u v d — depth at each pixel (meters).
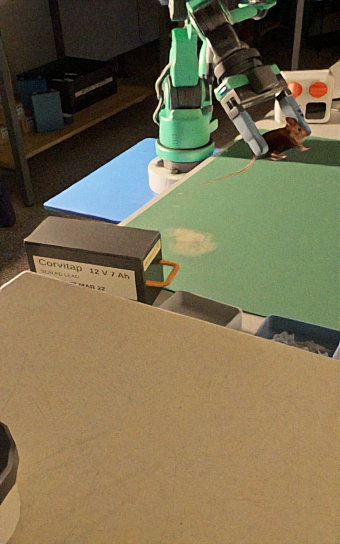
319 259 0.937
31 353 0.475
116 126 3.710
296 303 0.847
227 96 0.822
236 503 0.364
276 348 0.473
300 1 3.526
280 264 0.928
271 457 0.390
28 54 3.671
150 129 3.661
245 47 0.828
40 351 0.476
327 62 4.657
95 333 0.492
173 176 1.295
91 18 4.049
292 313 0.829
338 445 0.397
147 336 0.488
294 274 0.905
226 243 0.981
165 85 1.228
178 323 0.501
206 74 1.270
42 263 0.834
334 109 1.458
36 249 0.822
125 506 0.364
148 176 1.401
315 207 1.073
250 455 0.391
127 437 0.405
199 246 0.975
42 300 0.531
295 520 0.355
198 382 0.445
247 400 0.429
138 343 0.481
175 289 0.880
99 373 0.455
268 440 0.401
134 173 1.416
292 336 0.777
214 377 0.449
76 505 0.365
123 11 4.305
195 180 1.172
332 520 0.355
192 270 0.919
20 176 2.797
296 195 1.111
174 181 1.290
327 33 4.880
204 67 1.363
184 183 1.162
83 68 3.650
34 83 3.229
